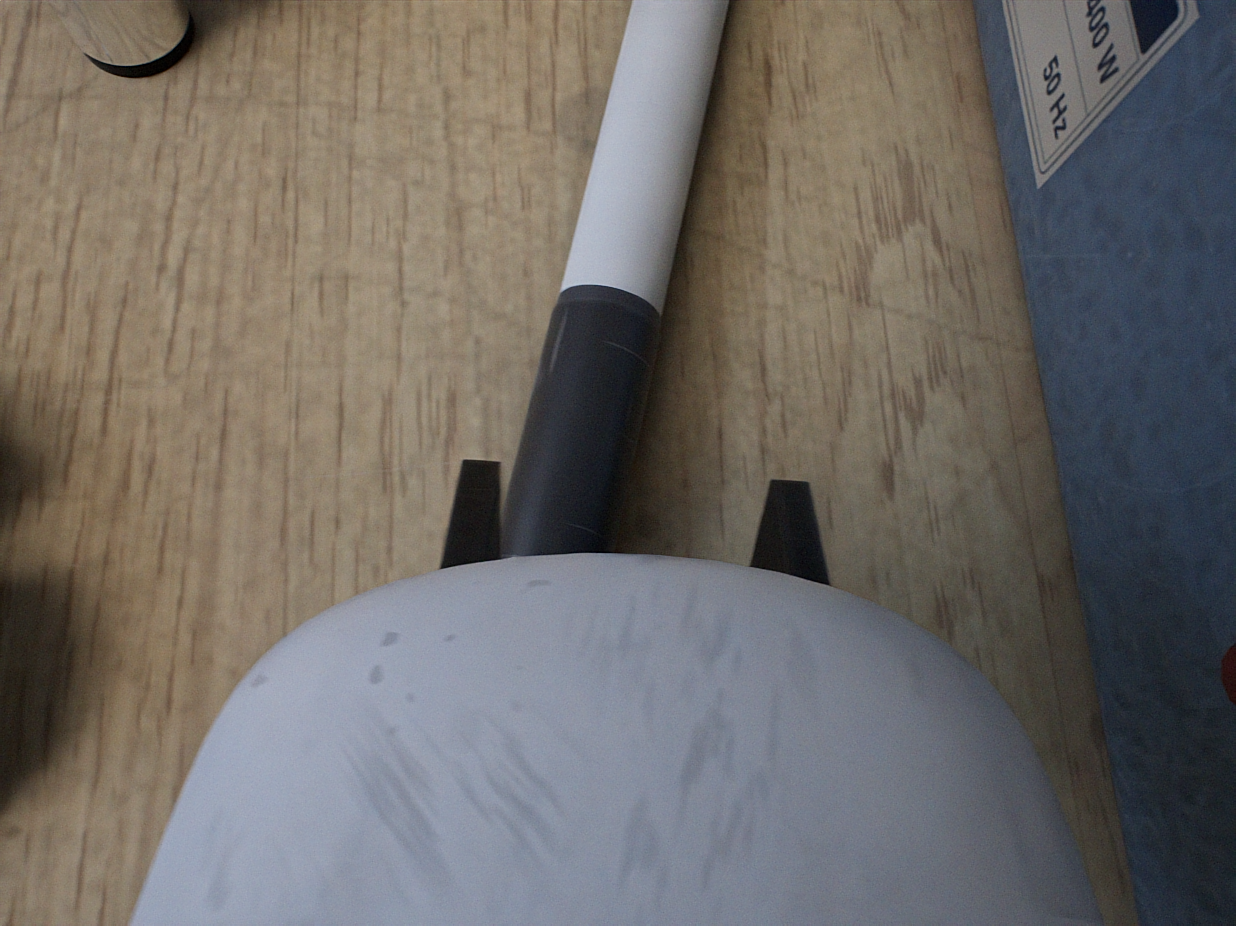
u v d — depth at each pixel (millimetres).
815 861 57
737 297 170
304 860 59
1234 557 118
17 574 146
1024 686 158
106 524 150
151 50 164
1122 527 140
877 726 67
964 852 62
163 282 161
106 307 158
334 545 152
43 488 150
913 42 188
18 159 163
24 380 154
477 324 164
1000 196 181
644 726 62
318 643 75
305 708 69
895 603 159
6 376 154
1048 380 158
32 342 156
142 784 141
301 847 60
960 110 185
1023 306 176
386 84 174
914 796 63
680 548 158
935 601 160
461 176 171
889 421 167
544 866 55
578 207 172
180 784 141
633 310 149
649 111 158
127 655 145
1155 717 134
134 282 160
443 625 71
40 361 155
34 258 159
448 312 164
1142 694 137
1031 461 168
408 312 164
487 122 174
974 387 171
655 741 62
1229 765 120
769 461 163
